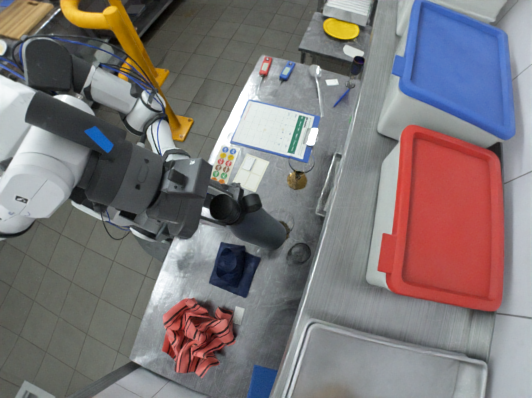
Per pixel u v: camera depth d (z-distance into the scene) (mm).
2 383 1362
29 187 194
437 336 292
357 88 1024
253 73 1039
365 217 339
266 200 870
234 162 910
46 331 1474
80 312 1530
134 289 1594
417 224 247
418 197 256
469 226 247
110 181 246
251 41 2275
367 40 1307
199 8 2461
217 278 771
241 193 650
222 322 696
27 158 181
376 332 295
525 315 222
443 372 251
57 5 1285
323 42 1289
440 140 272
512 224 282
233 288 778
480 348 262
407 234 244
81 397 463
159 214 303
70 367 1412
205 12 2434
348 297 308
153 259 1658
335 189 353
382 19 470
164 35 2322
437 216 250
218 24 2362
